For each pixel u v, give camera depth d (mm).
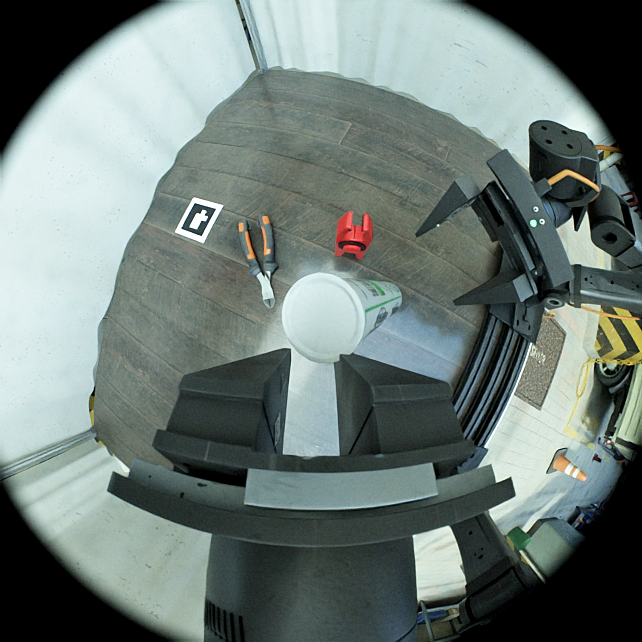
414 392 58
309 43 338
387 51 302
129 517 334
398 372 77
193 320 469
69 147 173
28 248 189
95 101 155
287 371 126
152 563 236
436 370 433
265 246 436
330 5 179
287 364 125
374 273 445
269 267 438
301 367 452
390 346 441
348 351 125
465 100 347
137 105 260
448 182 434
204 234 471
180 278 473
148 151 382
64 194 226
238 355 461
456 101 372
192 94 371
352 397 84
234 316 463
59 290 305
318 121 458
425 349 436
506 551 91
